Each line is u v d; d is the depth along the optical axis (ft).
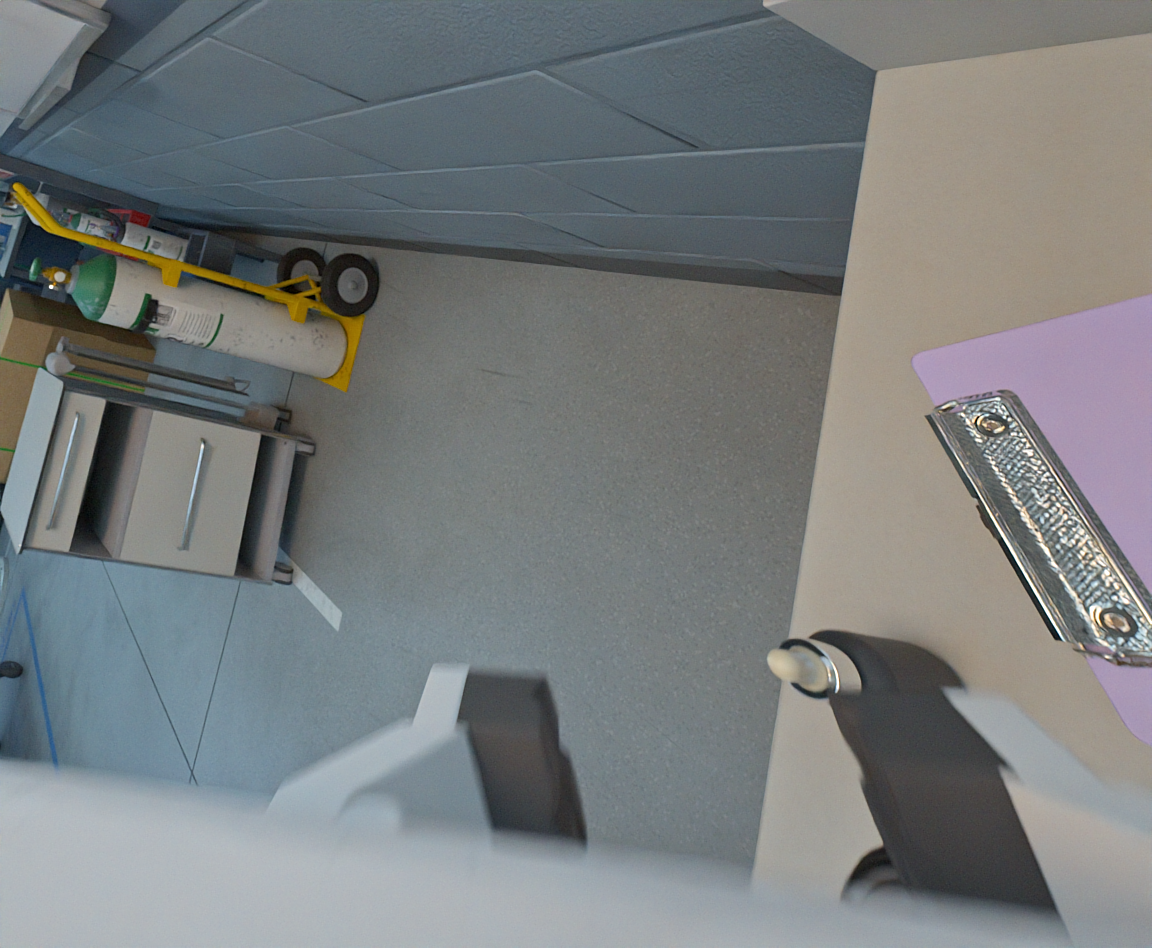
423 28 1.819
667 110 1.894
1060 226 0.994
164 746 8.126
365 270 6.897
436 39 1.863
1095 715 0.849
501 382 5.222
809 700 1.089
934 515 1.024
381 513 5.978
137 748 8.710
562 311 4.917
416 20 1.785
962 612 0.971
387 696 5.326
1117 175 0.960
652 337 4.269
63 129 5.387
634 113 1.993
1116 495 0.877
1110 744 0.833
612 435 4.317
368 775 0.239
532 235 4.164
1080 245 0.972
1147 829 0.169
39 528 5.987
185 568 6.384
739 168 2.150
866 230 1.201
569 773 0.280
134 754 8.735
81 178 9.131
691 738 3.484
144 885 0.173
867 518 1.090
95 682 10.533
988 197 1.072
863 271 1.188
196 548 6.450
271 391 8.308
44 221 6.093
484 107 2.276
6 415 11.714
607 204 3.016
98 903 0.170
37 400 7.021
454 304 5.923
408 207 4.449
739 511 3.583
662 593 3.798
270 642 6.866
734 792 3.269
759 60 1.509
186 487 6.505
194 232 8.625
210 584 8.268
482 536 4.970
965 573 0.979
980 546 0.974
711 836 3.299
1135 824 0.171
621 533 4.091
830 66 1.452
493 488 5.005
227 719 7.142
